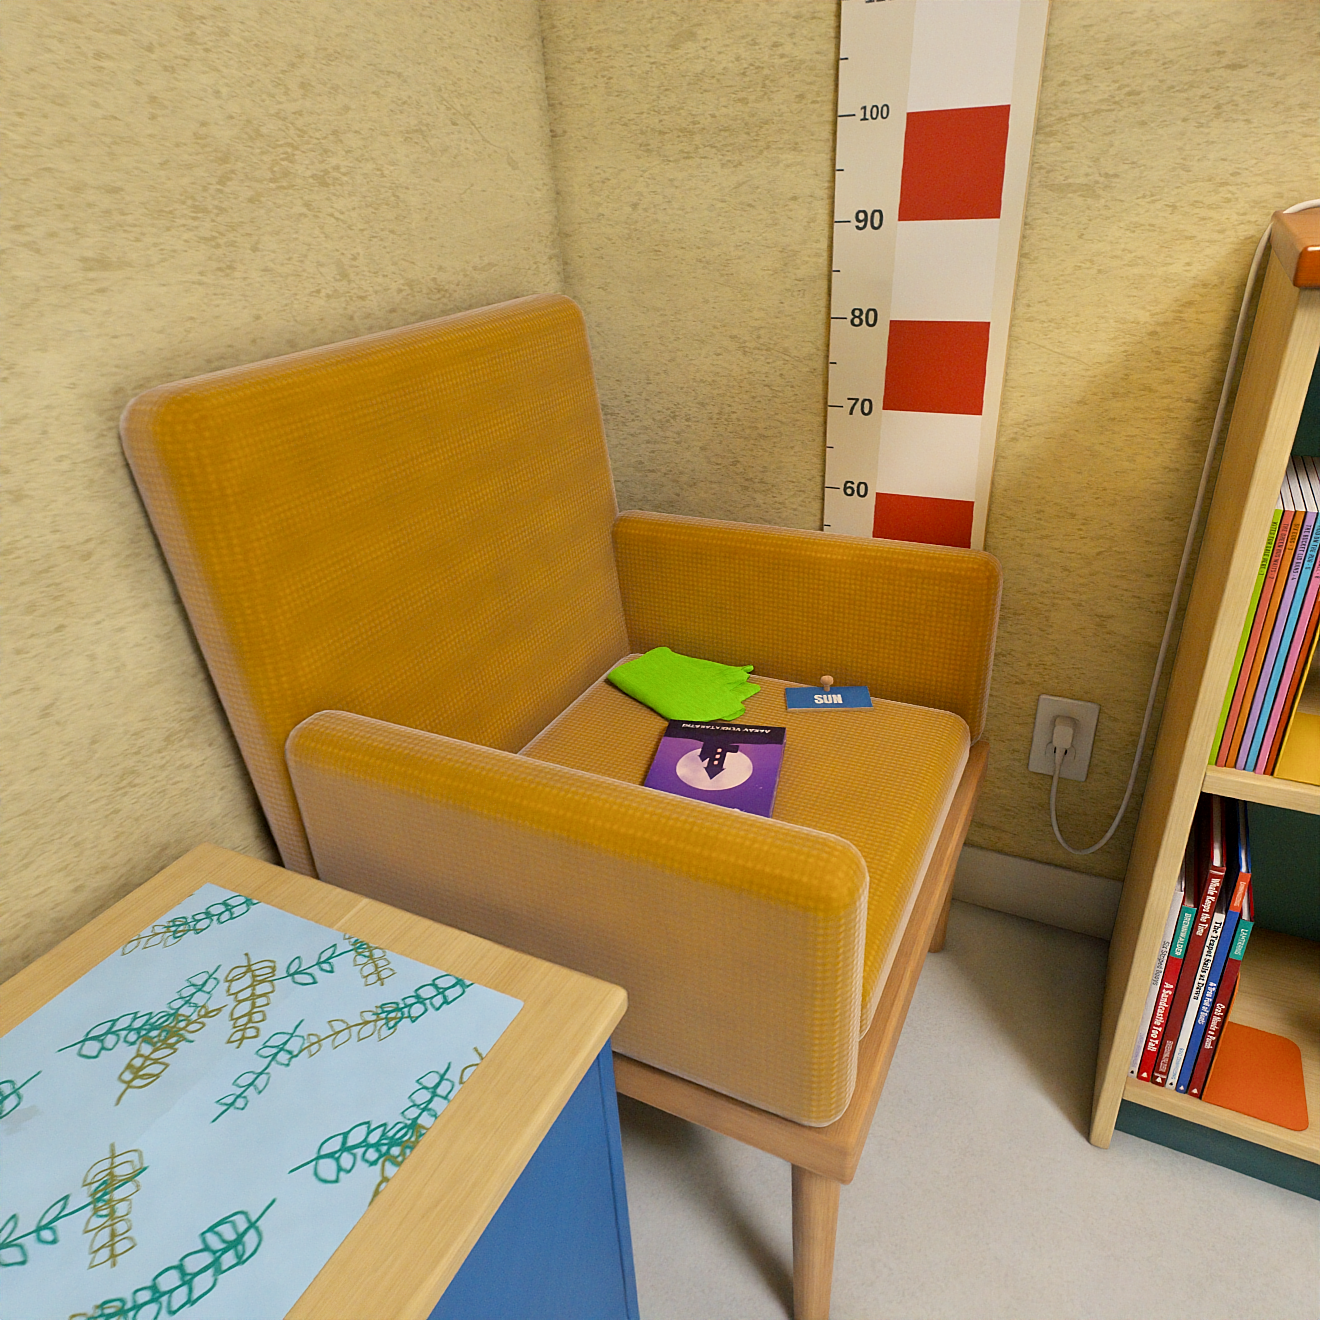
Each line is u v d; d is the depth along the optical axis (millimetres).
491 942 705
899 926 821
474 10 1003
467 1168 546
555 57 1111
